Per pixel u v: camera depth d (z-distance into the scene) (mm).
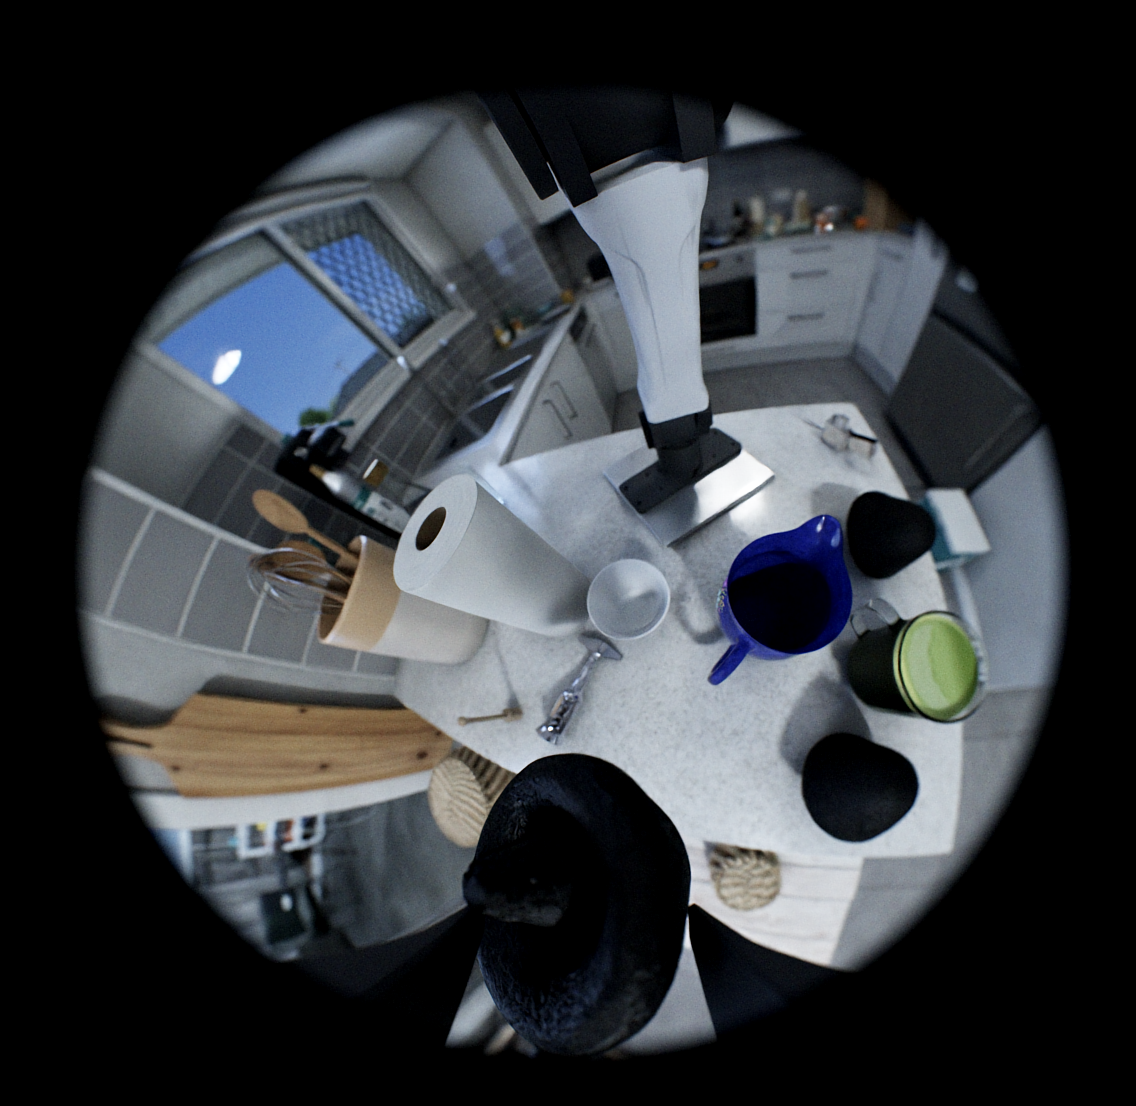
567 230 1085
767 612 238
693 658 262
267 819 194
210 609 201
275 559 240
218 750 164
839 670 182
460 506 173
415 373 718
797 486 270
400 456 910
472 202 686
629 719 266
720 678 169
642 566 274
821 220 451
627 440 446
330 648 375
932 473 589
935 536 120
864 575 197
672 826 60
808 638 176
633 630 282
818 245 566
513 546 198
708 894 202
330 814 1681
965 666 77
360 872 1205
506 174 623
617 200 53
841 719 163
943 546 465
